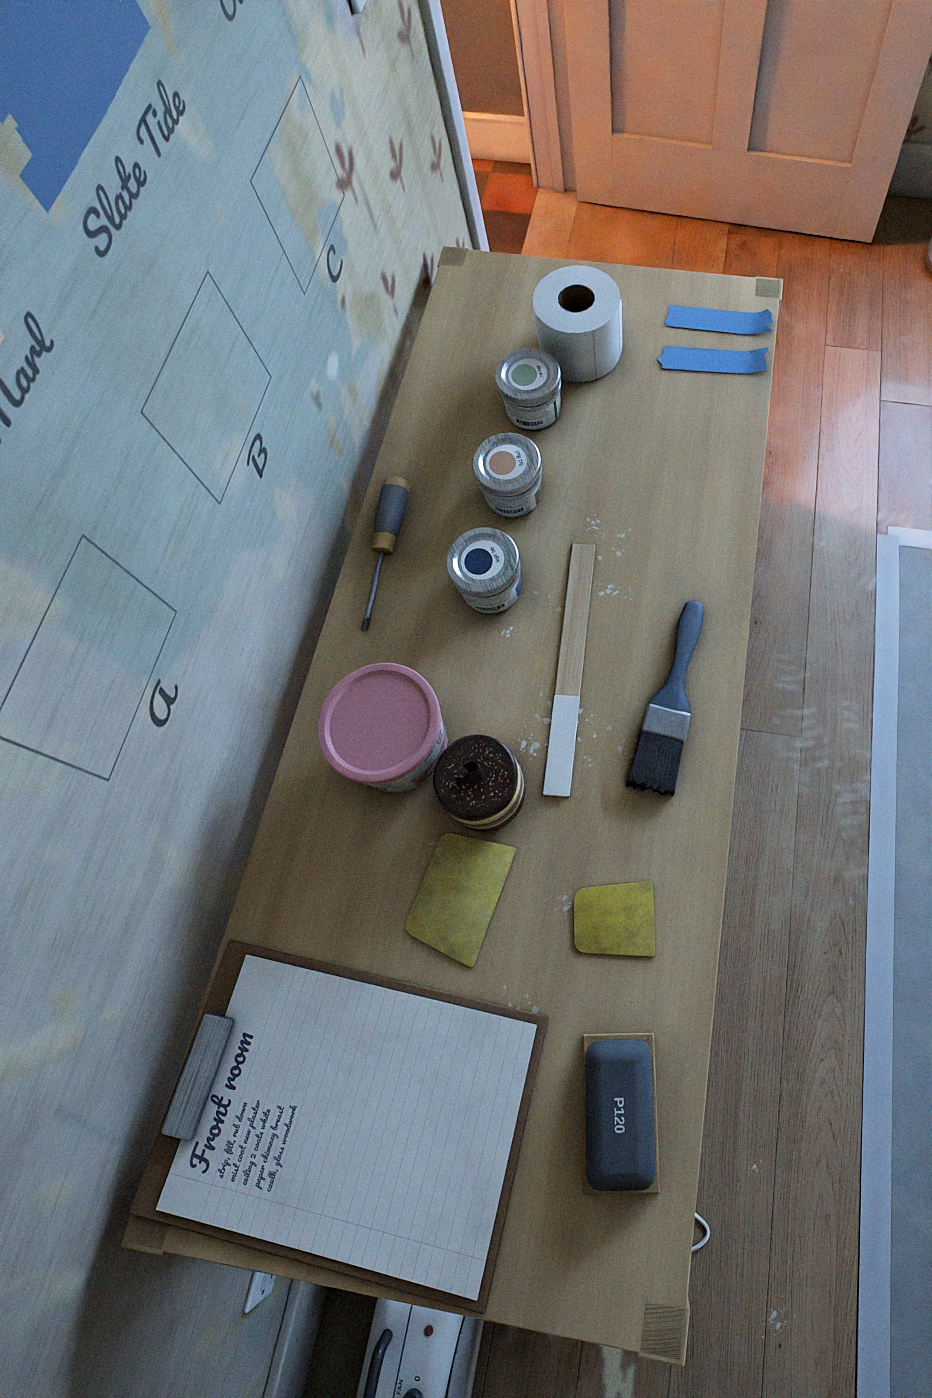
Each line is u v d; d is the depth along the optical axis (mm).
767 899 1673
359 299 1096
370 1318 1410
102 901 734
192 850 867
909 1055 1550
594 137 2300
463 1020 848
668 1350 739
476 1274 760
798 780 1771
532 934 886
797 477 2087
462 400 1182
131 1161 829
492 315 1247
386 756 878
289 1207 786
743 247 2417
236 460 856
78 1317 776
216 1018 845
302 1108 819
